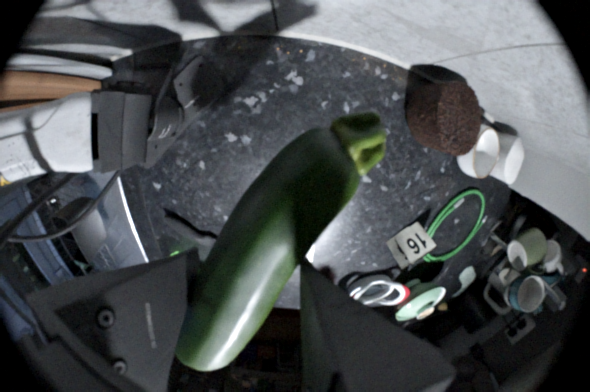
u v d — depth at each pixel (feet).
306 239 0.191
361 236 1.010
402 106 0.678
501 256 1.185
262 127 0.741
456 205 0.881
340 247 1.046
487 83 0.344
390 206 0.919
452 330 1.823
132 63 0.533
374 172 0.831
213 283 0.207
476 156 0.711
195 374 3.288
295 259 0.201
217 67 0.610
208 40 0.545
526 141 0.504
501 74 0.236
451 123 0.457
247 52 0.587
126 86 0.291
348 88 0.659
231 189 0.874
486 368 0.797
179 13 0.325
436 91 0.466
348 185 0.175
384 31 0.384
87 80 0.425
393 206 0.919
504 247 0.907
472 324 1.172
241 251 0.189
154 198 0.898
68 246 0.595
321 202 0.173
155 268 0.177
